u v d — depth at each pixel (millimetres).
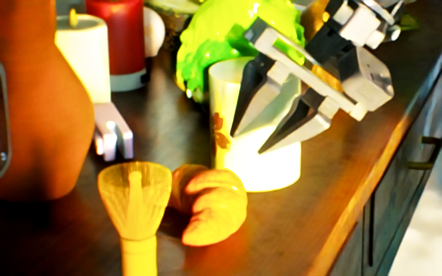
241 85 1229
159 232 1237
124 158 1412
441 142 1770
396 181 1621
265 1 1562
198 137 1481
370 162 1419
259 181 1333
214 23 1467
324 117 1238
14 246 1202
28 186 1277
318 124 1237
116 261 1177
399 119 1554
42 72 1251
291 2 2064
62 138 1259
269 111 1307
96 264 1170
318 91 1233
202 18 1487
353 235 1386
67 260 1177
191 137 1481
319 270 1190
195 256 1189
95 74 1498
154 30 1729
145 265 1129
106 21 1594
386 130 1516
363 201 1364
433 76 1763
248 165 1326
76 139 1274
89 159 1410
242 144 1318
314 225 1259
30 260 1175
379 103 1154
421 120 1770
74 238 1221
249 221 1265
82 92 1287
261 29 1184
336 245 1252
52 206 1290
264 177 1332
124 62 1617
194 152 1436
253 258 1188
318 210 1293
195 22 1499
